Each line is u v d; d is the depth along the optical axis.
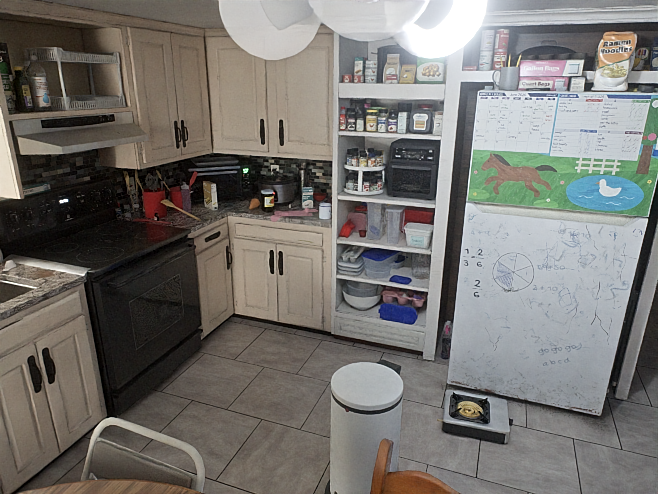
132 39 2.751
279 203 3.518
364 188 3.025
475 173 2.462
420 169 2.848
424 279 3.185
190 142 3.372
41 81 2.317
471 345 2.769
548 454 2.420
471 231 2.563
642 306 2.629
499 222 2.496
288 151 3.418
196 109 3.385
